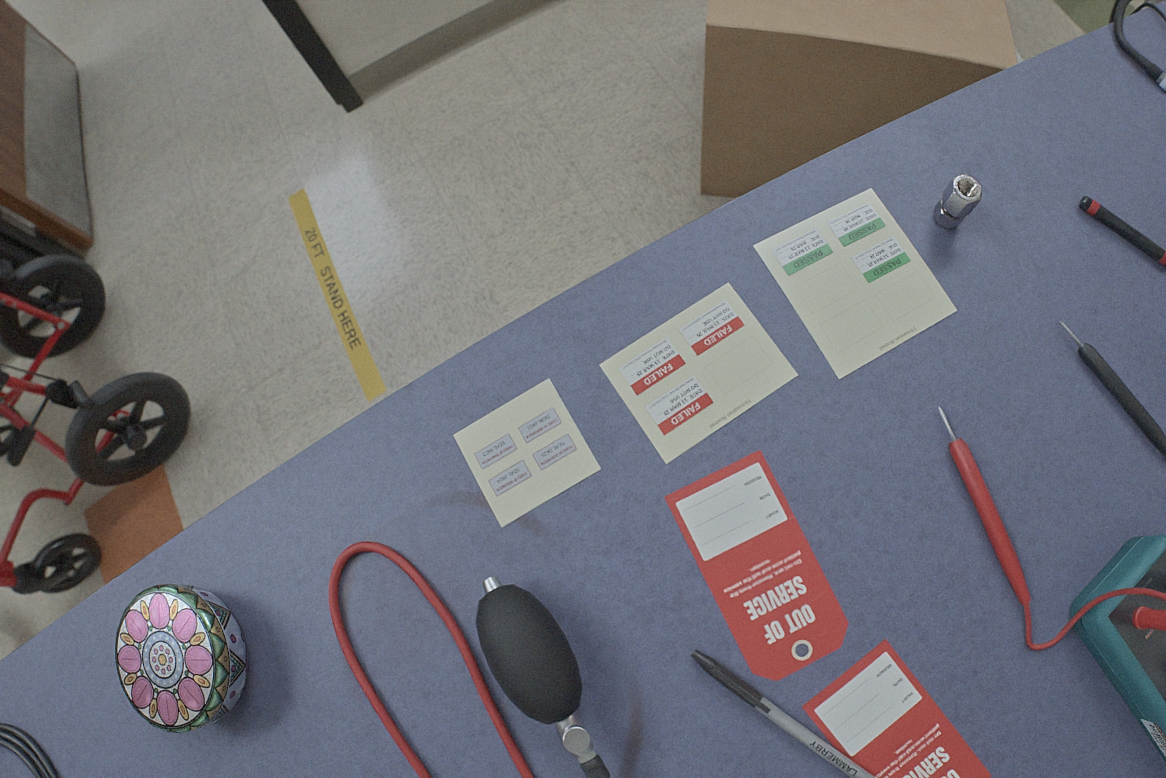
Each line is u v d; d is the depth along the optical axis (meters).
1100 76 0.429
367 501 0.360
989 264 0.389
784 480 0.360
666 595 0.346
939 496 0.356
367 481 0.362
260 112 1.501
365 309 1.353
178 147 1.487
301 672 0.336
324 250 1.389
